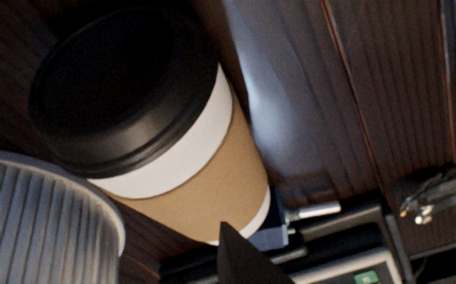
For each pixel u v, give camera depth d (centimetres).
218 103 14.4
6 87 18.7
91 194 23.6
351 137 23.5
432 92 21.6
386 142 24.1
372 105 21.9
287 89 20.5
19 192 20.7
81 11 16.5
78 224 22.2
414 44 19.3
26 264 19.1
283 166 24.7
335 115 22.1
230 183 16.5
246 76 19.6
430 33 19.0
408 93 21.5
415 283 38.5
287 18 17.7
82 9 16.4
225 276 8.3
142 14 15.2
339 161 24.9
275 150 23.6
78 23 16.8
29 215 20.3
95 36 15.4
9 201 20.3
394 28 18.6
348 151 24.3
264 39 18.3
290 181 25.8
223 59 18.8
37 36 17.1
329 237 28.7
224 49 18.4
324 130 22.8
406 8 17.9
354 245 27.5
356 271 27.0
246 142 16.9
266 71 19.6
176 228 18.4
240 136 16.1
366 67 20.0
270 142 23.1
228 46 18.4
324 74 20.0
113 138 12.5
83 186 23.2
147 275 32.4
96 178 13.5
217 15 17.2
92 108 13.4
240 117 16.3
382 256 26.4
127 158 12.9
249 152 17.3
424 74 20.7
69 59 15.2
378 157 25.0
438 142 24.6
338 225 27.7
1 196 20.2
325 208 25.5
